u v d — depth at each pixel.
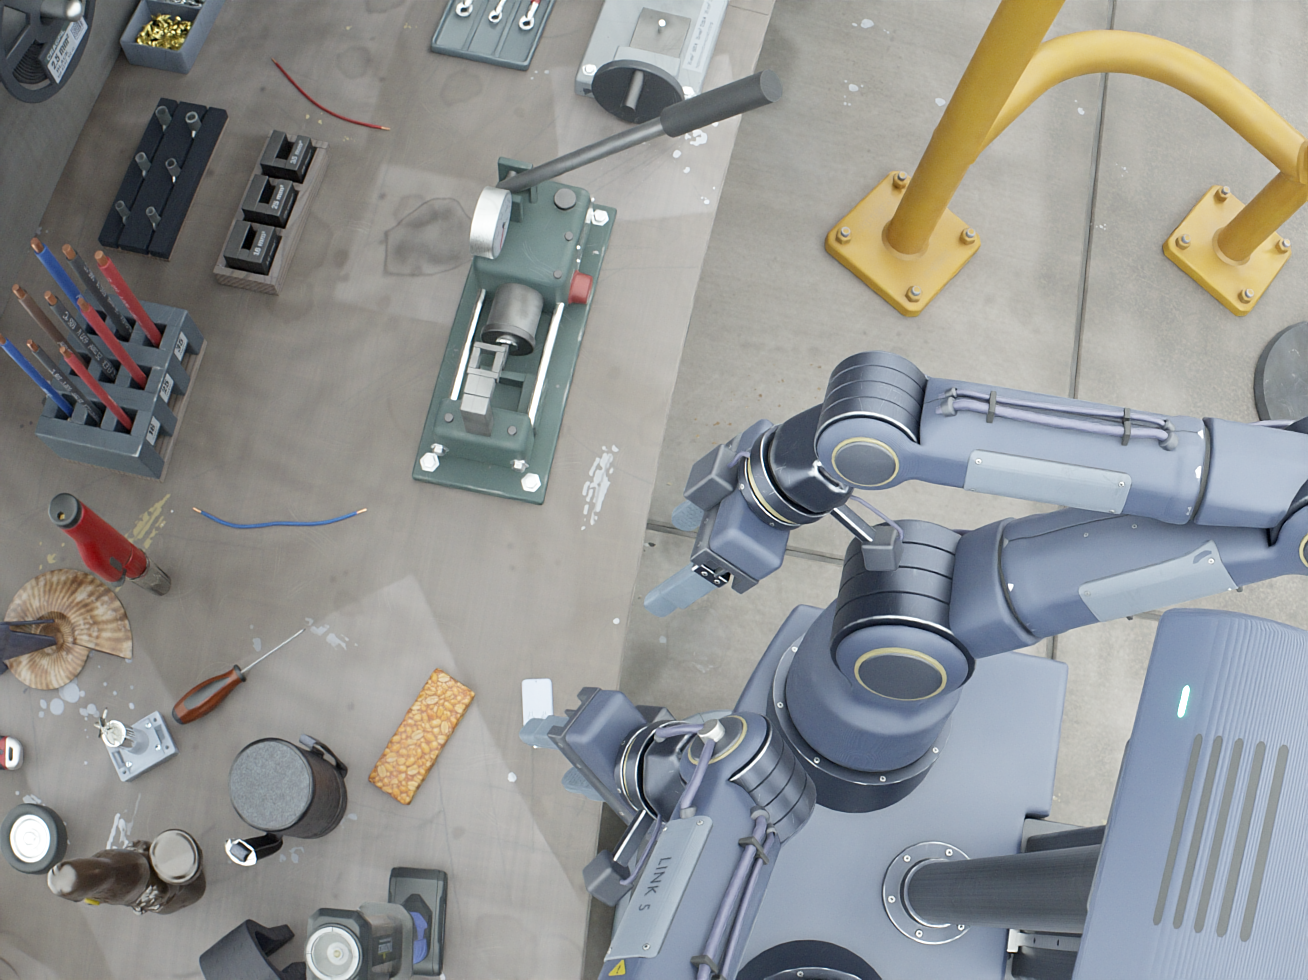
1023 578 0.859
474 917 0.929
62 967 0.743
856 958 0.979
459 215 1.095
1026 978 1.018
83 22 0.762
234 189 0.993
